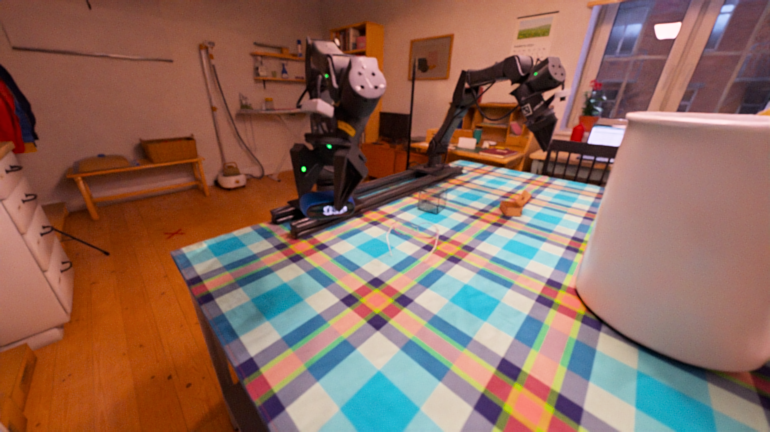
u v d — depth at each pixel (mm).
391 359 413
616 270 451
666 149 370
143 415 992
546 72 692
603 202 492
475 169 1487
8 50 2103
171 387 1088
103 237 2165
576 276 575
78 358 1196
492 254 693
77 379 1110
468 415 343
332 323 475
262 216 2588
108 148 2659
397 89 3208
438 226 834
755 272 333
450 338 451
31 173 2362
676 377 395
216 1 2921
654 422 340
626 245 432
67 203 2558
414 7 2780
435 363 408
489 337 454
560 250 717
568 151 1704
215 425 967
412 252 694
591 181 2122
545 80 701
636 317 434
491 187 1200
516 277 606
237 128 3443
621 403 360
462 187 1192
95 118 2538
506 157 1839
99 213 2576
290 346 431
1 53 2085
